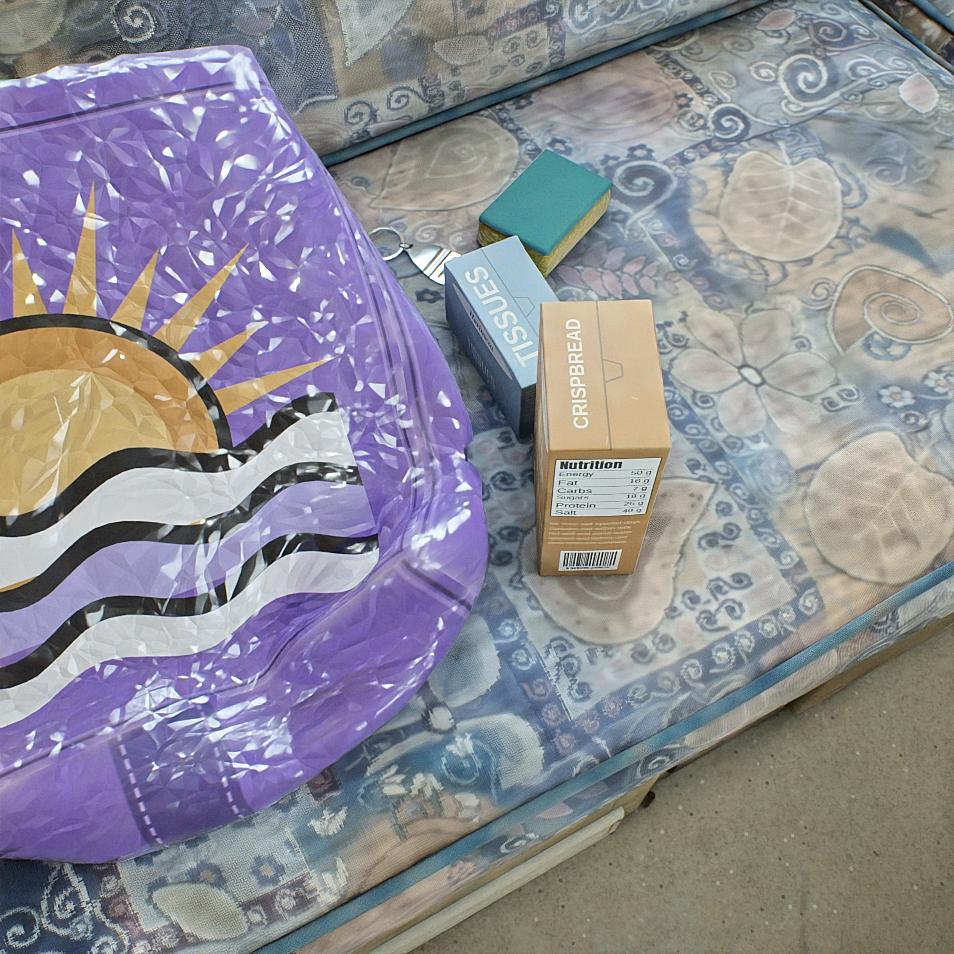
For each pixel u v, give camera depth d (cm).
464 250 70.2
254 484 50.0
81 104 44.9
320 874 51.4
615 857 93.2
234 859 50.6
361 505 51.9
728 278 69.8
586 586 57.0
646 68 80.3
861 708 100.1
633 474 46.5
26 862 49.8
